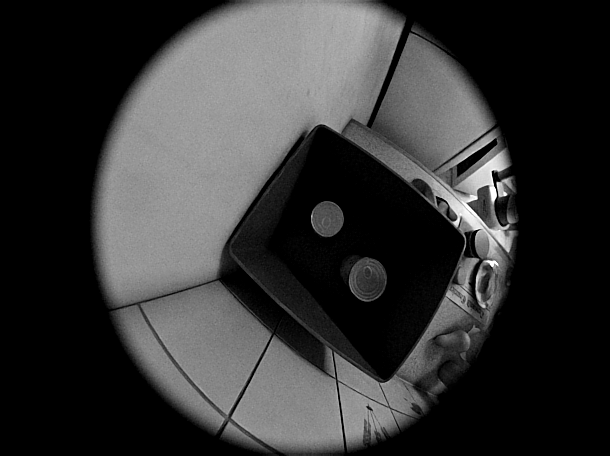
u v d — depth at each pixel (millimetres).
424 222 230
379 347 214
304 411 120
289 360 188
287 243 398
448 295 325
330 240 387
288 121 185
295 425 99
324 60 160
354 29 156
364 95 421
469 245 306
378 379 156
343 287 365
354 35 167
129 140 54
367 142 427
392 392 227
